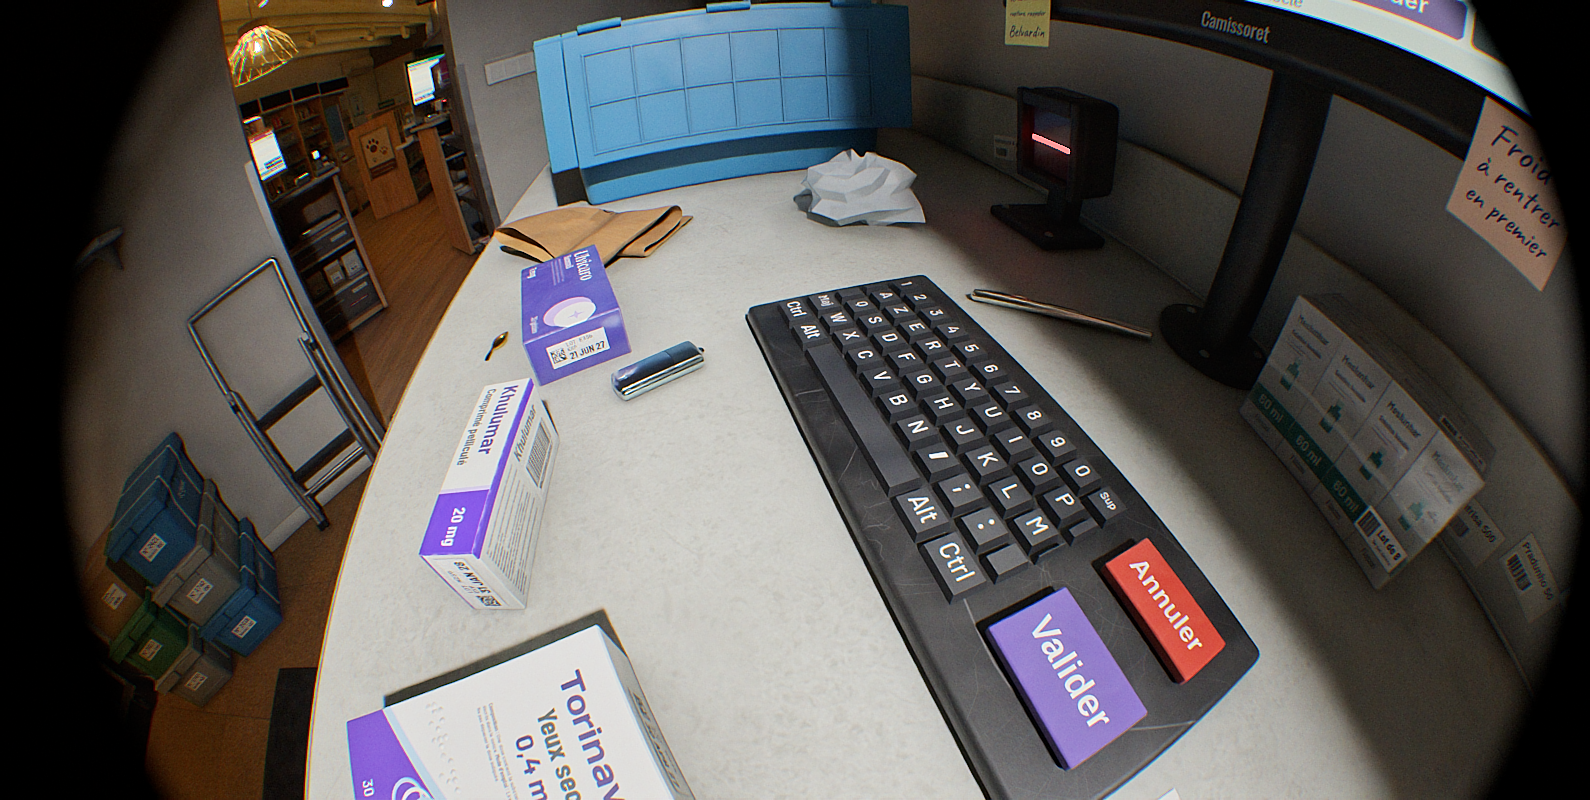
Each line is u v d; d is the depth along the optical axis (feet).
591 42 1.191
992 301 1.053
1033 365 0.911
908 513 0.608
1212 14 0.455
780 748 0.450
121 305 1.249
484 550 0.482
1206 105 0.960
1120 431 0.779
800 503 0.690
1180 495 0.671
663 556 0.625
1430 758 0.232
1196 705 0.400
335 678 0.419
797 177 1.763
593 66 1.242
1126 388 0.863
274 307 2.984
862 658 0.527
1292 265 0.829
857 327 0.928
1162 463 0.722
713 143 1.643
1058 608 0.493
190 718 1.630
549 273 1.019
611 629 0.544
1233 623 0.465
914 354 0.841
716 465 0.740
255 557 2.955
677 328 1.010
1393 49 0.213
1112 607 0.510
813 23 1.367
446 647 0.495
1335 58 0.302
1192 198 1.079
